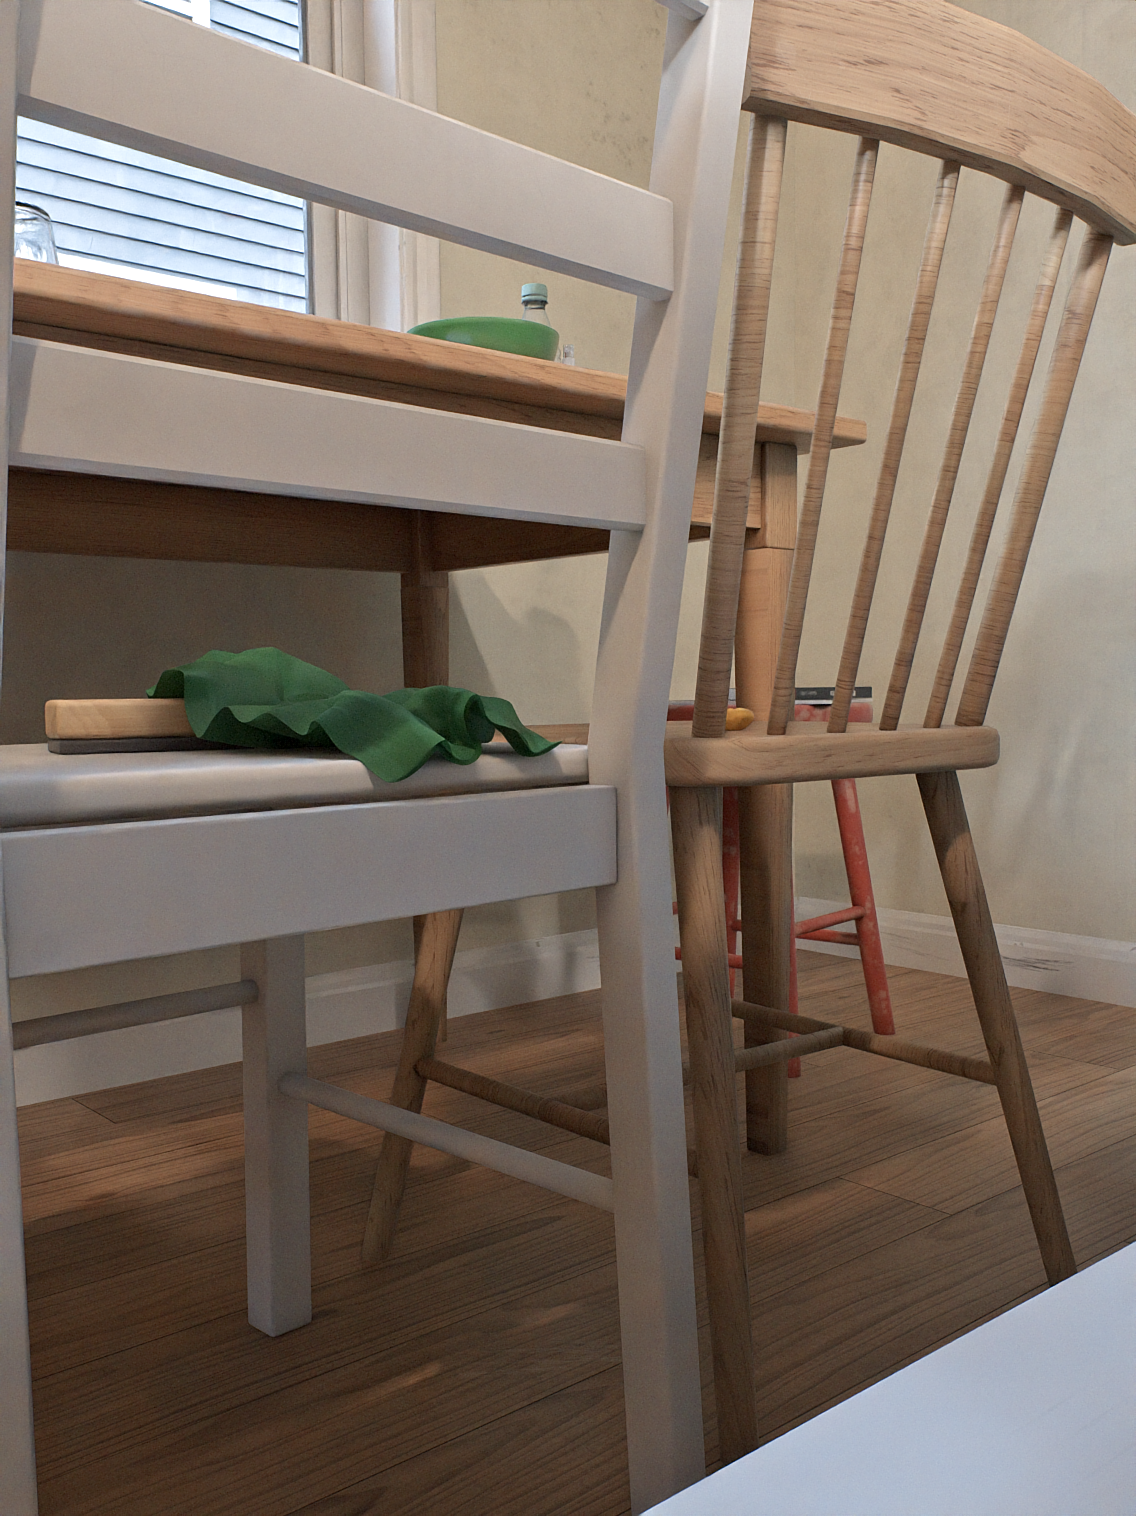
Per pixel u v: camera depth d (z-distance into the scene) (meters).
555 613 2.148
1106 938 2.094
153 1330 1.049
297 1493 0.835
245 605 1.802
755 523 1.368
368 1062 1.791
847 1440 0.467
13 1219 0.506
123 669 1.698
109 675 1.687
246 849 0.593
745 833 1.414
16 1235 0.507
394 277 1.944
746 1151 1.433
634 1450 0.772
